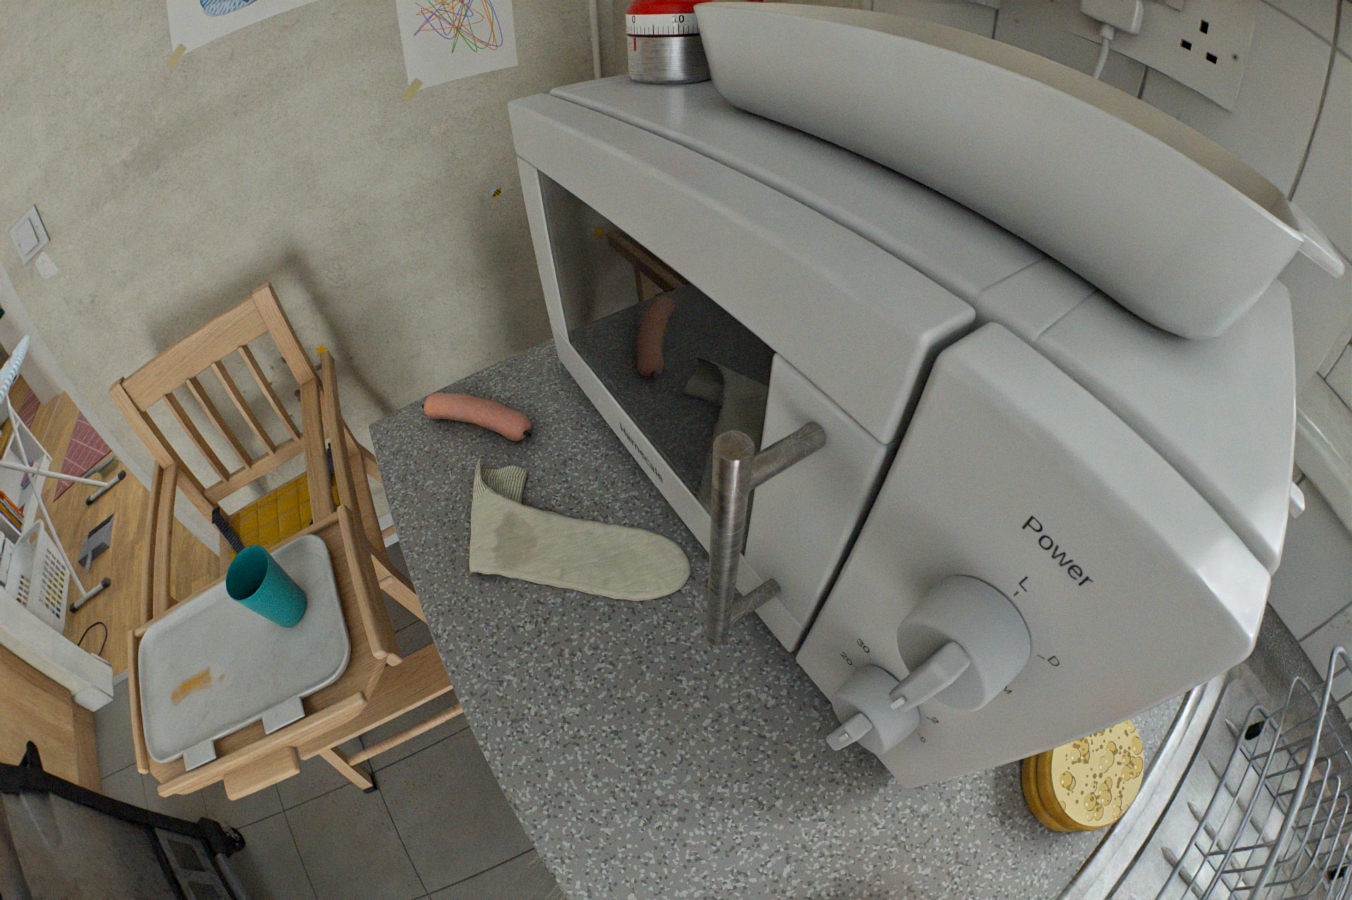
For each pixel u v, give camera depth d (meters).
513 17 0.718
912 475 0.148
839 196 0.172
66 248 0.396
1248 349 0.129
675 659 0.321
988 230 0.162
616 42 0.855
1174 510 0.087
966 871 0.219
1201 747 0.235
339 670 0.419
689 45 0.277
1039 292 0.137
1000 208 0.151
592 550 0.370
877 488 0.177
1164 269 0.107
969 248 0.152
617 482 0.412
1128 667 0.096
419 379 1.131
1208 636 0.073
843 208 0.166
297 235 0.749
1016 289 0.137
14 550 0.869
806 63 0.180
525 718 0.292
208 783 0.323
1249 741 0.221
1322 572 0.229
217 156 0.550
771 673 0.314
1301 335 0.216
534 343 1.274
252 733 0.371
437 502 0.398
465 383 0.488
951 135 0.148
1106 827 0.216
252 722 0.372
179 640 0.417
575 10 0.769
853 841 0.241
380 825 0.870
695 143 0.212
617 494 0.404
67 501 1.373
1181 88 0.223
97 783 0.635
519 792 0.261
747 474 0.157
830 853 0.237
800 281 0.152
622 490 0.407
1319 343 0.201
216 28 0.399
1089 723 0.113
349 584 0.499
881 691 0.201
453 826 0.899
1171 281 0.107
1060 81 0.232
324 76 0.594
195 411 0.782
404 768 0.974
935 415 0.130
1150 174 0.095
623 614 0.341
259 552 0.433
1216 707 0.249
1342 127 0.105
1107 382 0.111
